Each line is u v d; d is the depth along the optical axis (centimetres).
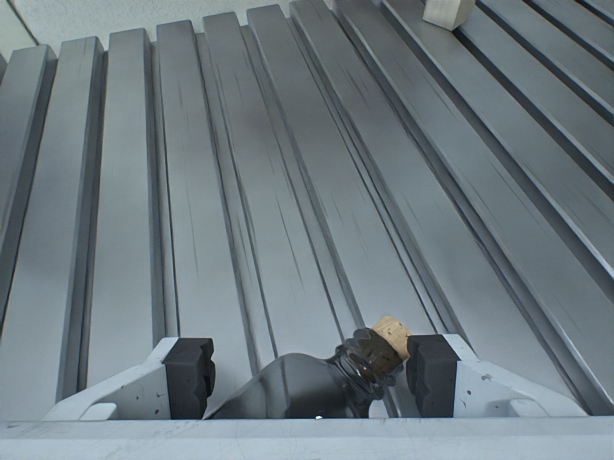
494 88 22.3
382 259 16.0
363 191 18.2
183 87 23.8
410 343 11.0
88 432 6.1
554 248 16.0
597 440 5.7
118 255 16.8
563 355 14.1
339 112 23.1
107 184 19.3
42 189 19.3
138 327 14.8
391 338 11.4
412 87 22.7
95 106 24.0
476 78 22.9
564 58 23.7
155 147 22.5
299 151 20.1
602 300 14.6
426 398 9.8
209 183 19.0
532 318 15.3
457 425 6.1
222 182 20.3
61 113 22.8
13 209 19.0
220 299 15.3
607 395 12.7
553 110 20.9
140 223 17.8
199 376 10.0
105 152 20.7
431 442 5.7
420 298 15.1
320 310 14.9
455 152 19.4
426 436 5.8
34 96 24.0
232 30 27.5
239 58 25.4
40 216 18.3
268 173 19.2
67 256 16.9
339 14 29.2
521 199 17.5
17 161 20.6
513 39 25.1
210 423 6.3
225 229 17.3
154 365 9.6
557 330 14.1
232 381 13.5
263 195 18.4
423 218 17.2
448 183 19.3
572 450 5.5
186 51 26.2
